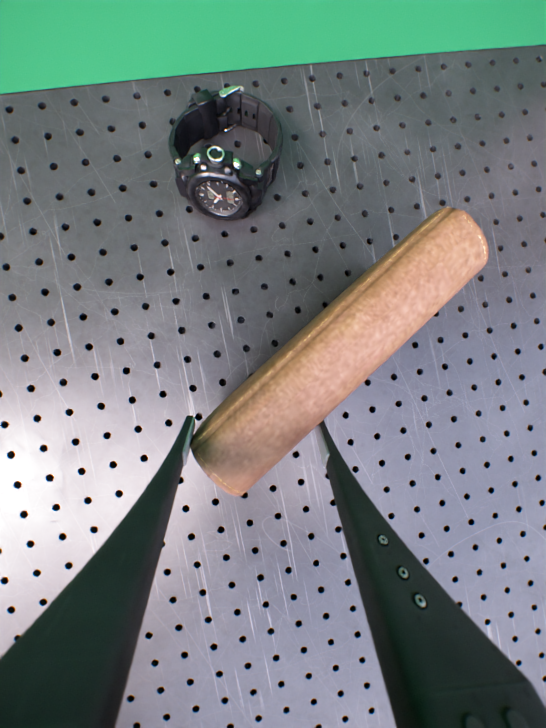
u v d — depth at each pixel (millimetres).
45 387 213
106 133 216
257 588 229
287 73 229
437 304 138
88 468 216
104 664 61
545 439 253
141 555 81
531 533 252
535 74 250
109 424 218
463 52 244
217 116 211
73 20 174
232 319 226
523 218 250
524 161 250
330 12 196
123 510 219
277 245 229
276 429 126
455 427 245
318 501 234
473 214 245
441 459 244
